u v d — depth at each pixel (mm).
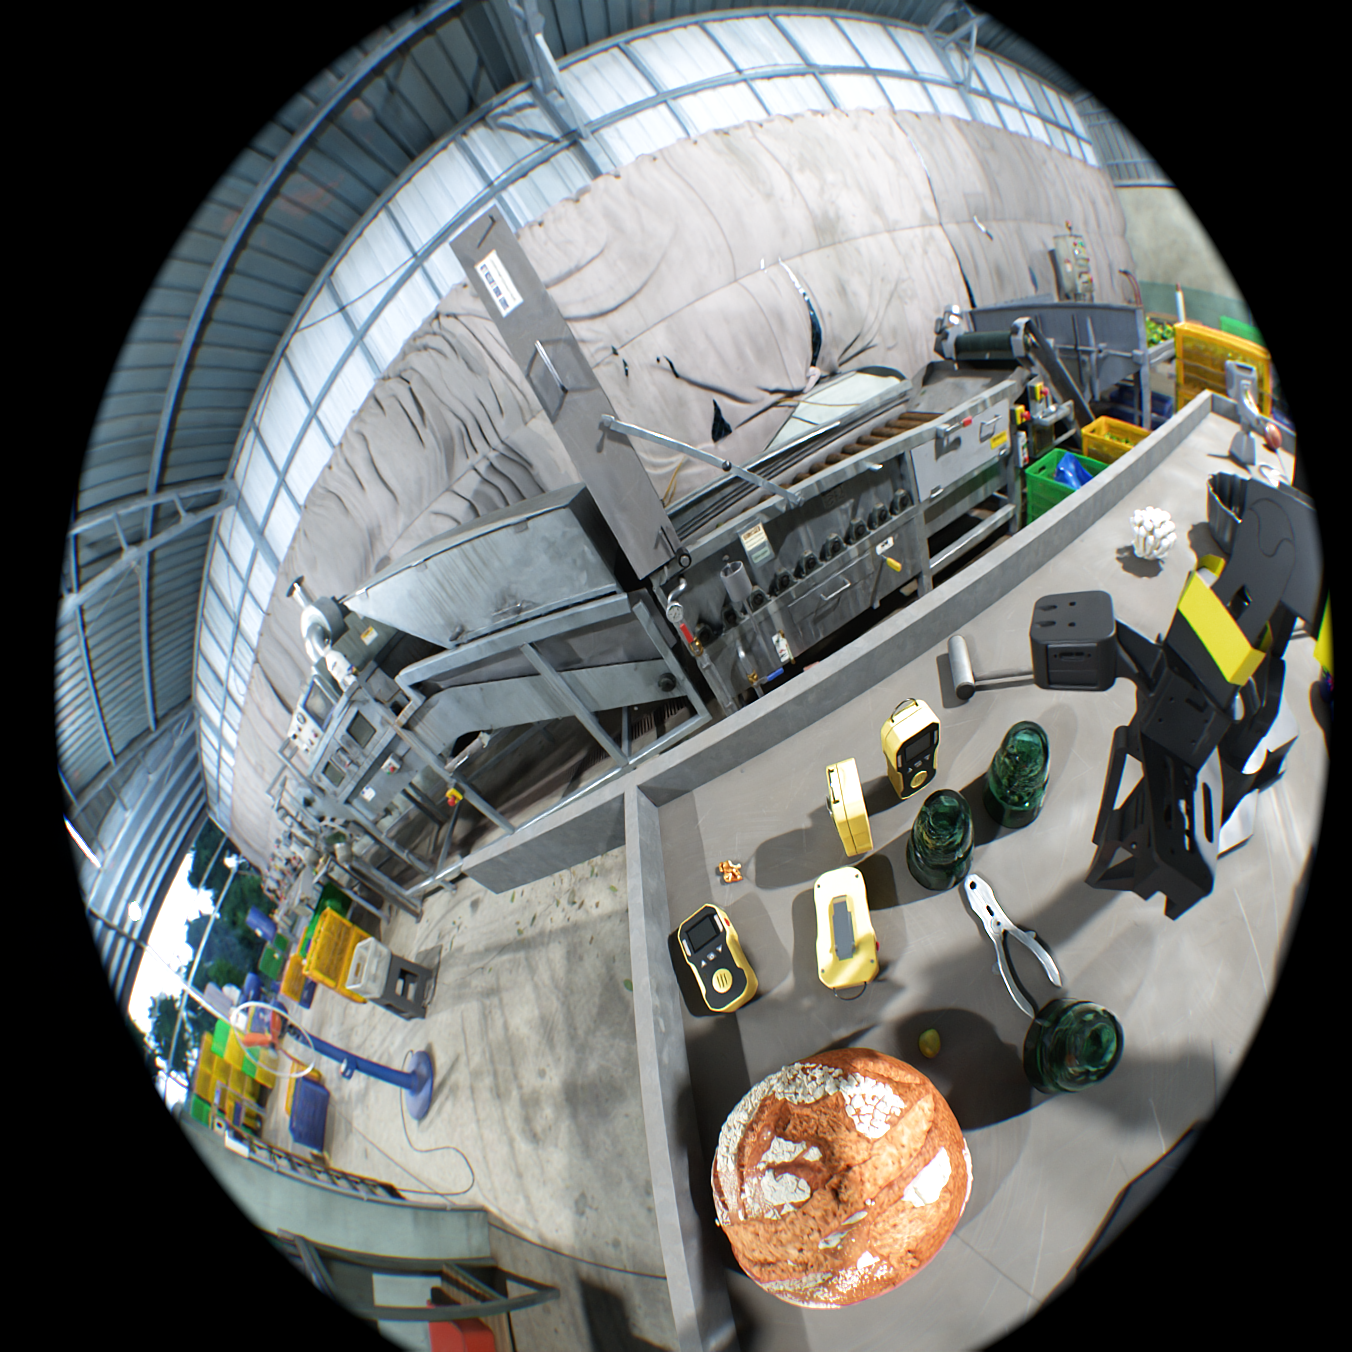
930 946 273
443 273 1354
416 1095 912
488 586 1141
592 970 1189
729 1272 110
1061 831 243
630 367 1937
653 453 2283
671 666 1398
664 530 1112
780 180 1271
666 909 472
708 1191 192
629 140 1087
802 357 2022
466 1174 612
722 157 1170
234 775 2668
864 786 441
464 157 837
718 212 1407
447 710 1355
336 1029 1548
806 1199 112
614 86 744
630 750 1714
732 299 1781
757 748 571
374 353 1481
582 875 1562
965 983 227
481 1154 689
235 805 2942
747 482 1864
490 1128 782
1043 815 268
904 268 1626
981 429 1043
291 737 1193
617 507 1049
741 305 1803
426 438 1777
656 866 511
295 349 1095
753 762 576
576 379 831
